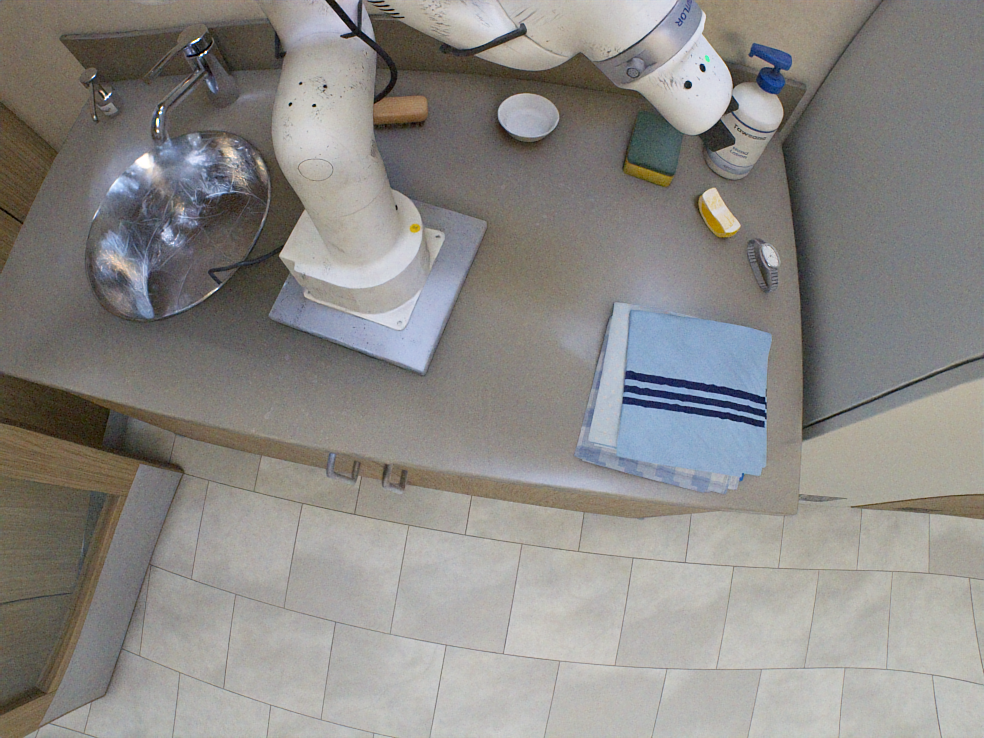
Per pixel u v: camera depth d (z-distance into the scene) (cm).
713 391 56.7
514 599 134.0
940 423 43.4
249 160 73.4
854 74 50.6
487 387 59.3
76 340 62.6
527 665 128.9
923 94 39.6
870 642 124.0
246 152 72.1
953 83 36.5
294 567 137.4
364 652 130.7
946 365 35.3
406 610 133.9
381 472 103.4
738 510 55.0
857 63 49.9
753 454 55.7
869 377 46.9
